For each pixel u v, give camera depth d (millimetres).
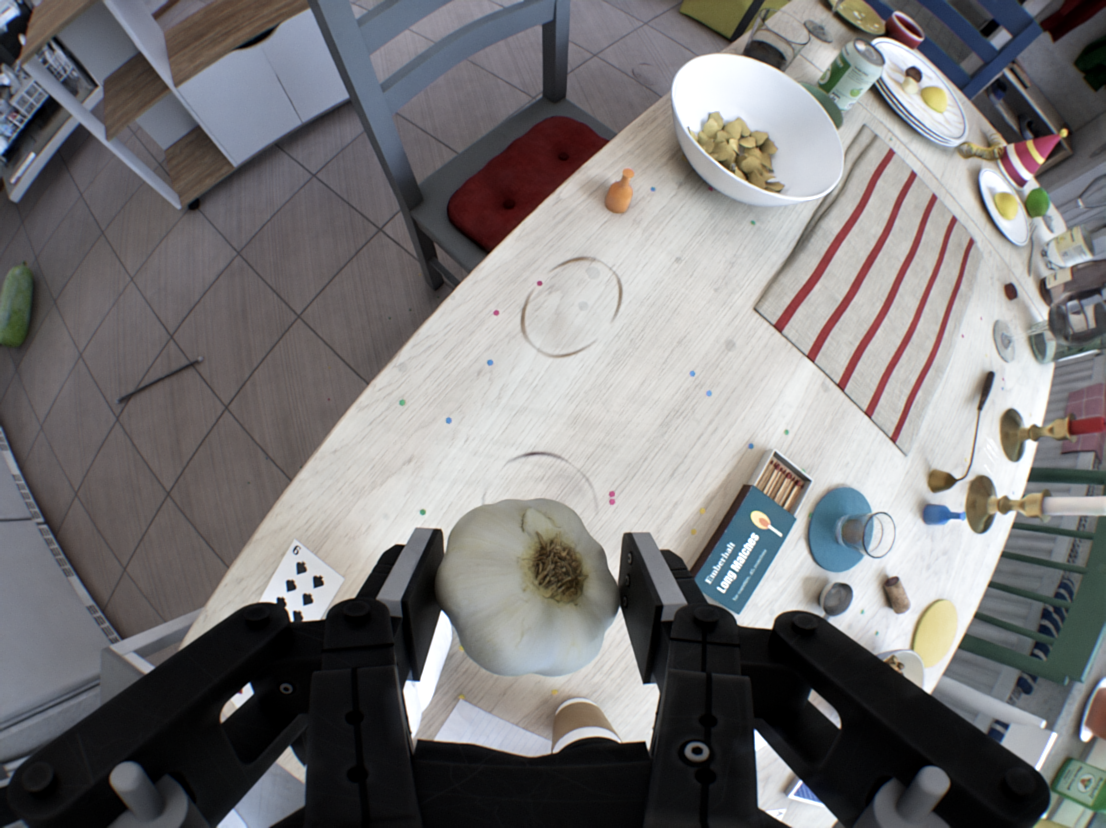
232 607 362
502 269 443
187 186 1088
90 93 945
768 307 466
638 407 437
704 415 443
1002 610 663
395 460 406
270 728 60
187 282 1111
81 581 916
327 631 66
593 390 435
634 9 1455
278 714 63
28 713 444
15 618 558
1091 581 392
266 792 355
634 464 429
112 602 928
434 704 373
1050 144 484
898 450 465
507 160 744
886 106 565
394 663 62
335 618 70
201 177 1098
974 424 487
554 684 389
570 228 458
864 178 519
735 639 70
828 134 430
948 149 573
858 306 483
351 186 1211
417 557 98
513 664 92
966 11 1926
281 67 925
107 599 926
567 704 375
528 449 420
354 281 1170
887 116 560
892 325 486
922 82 569
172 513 1010
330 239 1180
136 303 1079
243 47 995
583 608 104
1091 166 1011
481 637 92
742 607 397
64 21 377
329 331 1143
